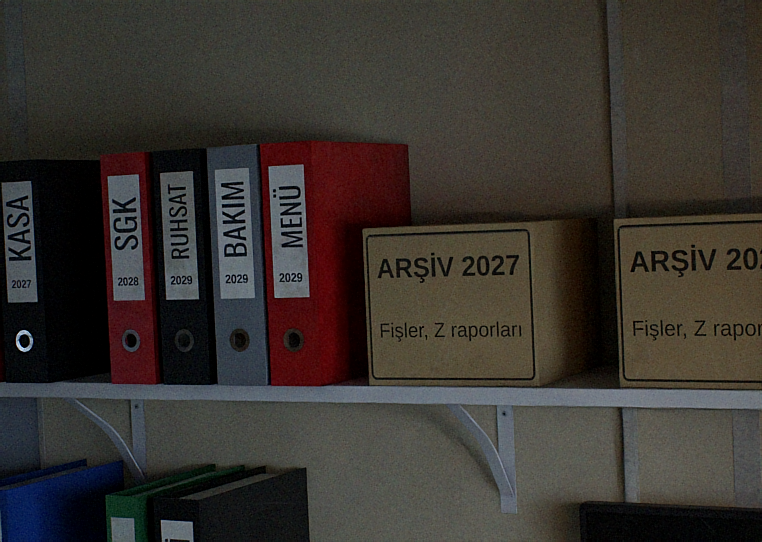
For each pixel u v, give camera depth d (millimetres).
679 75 2124
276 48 2401
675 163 2133
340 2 2348
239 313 2121
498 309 1973
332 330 2099
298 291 2077
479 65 2253
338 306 2114
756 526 2022
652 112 2144
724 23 2091
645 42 2142
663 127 2138
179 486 2304
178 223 2156
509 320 1967
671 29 2125
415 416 2330
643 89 2147
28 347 2284
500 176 2248
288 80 2395
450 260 1996
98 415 2590
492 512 2283
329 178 2100
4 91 2641
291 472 2375
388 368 2040
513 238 1959
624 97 2155
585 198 2193
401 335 2030
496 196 2253
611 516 2109
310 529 2421
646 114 2147
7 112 2640
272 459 2445
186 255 2153
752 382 1830
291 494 2374
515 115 2233
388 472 2355
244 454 2468
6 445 2573
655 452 2168
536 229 1958
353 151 2160
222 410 2481
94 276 2375
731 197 2100
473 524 2297
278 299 2092
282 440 2435
